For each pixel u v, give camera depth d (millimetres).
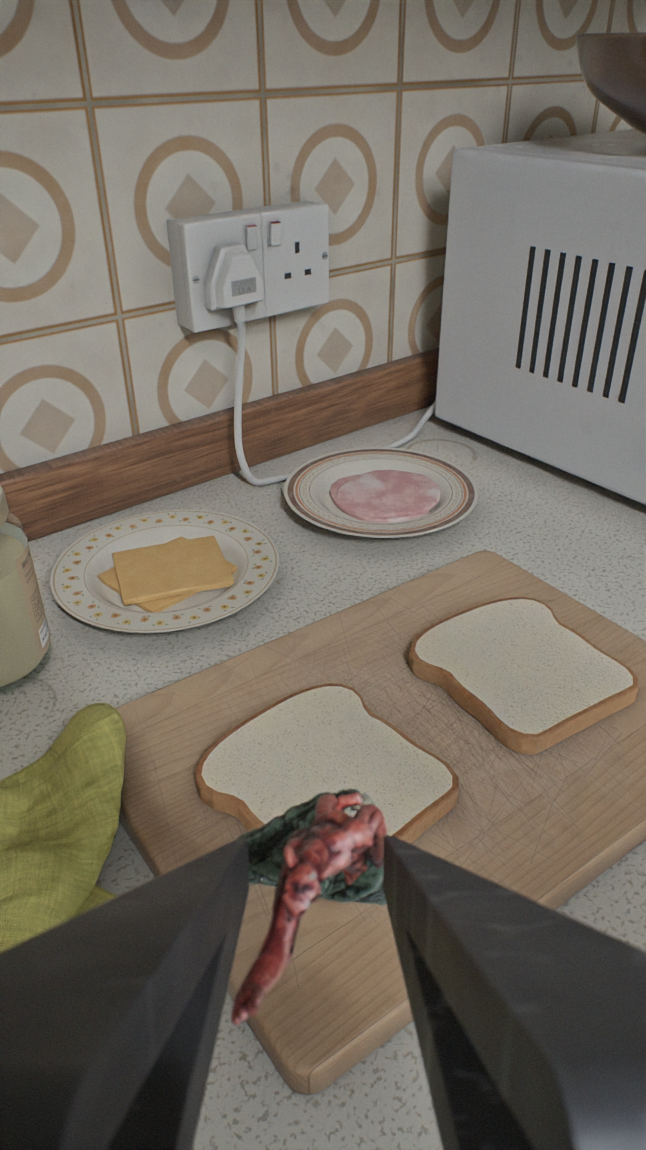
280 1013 335
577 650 511
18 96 559
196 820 418
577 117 909
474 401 823
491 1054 80
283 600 616
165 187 650
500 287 749
